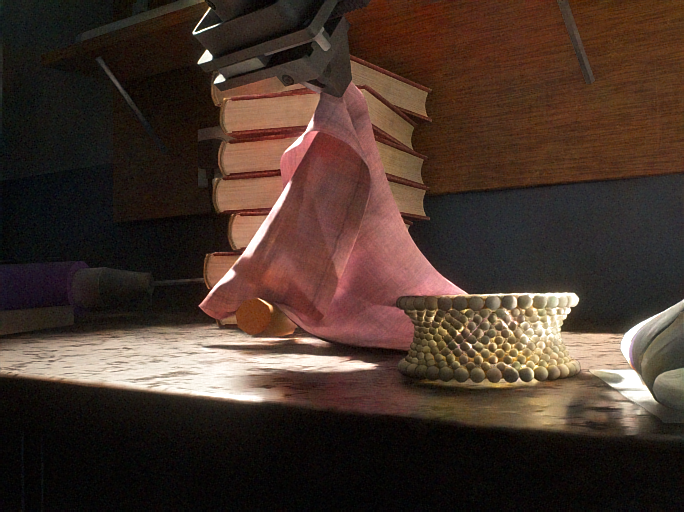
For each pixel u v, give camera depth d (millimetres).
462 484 237
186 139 1197
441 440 241
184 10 993
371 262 537
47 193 1444
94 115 1365
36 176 1466
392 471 252
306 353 472
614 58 812
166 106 1226
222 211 757
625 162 804
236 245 738
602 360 406
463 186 914
